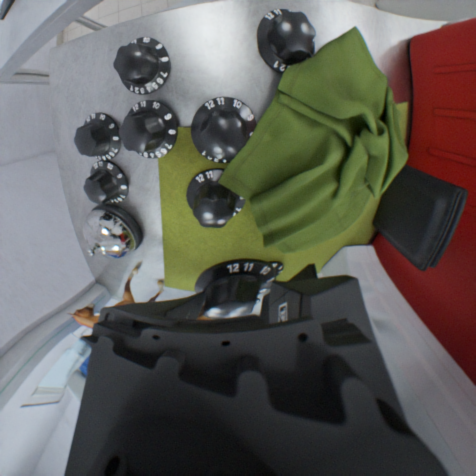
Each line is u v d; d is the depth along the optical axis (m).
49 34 0.295
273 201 0.121
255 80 0.140
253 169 0.134
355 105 0.069
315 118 0.103
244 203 0.134
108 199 0.184
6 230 0.341
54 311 0.106
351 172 0.068
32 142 1.189
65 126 0.240
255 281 0.052
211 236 0.151
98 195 0.174
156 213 0.182
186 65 0.166
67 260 0.300
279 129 0.125
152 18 0.179
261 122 0.131
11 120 1.044
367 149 0.061
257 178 0.133
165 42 0.174
